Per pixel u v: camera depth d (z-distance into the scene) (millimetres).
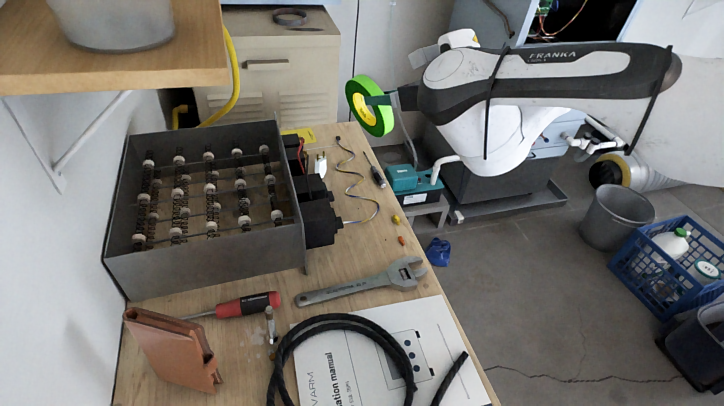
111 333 594
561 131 1970
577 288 1869
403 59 2167
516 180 2151
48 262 448
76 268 513
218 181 903
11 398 357
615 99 349
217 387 585
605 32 1761
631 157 2255
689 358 1567
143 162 788
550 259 1984
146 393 570
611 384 1548
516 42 1550
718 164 332
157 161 861
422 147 2567
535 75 389
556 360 1595
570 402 1480
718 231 2272
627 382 1560
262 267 709
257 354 626
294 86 1256
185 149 862
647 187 2299
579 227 2175
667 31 2628
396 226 858
